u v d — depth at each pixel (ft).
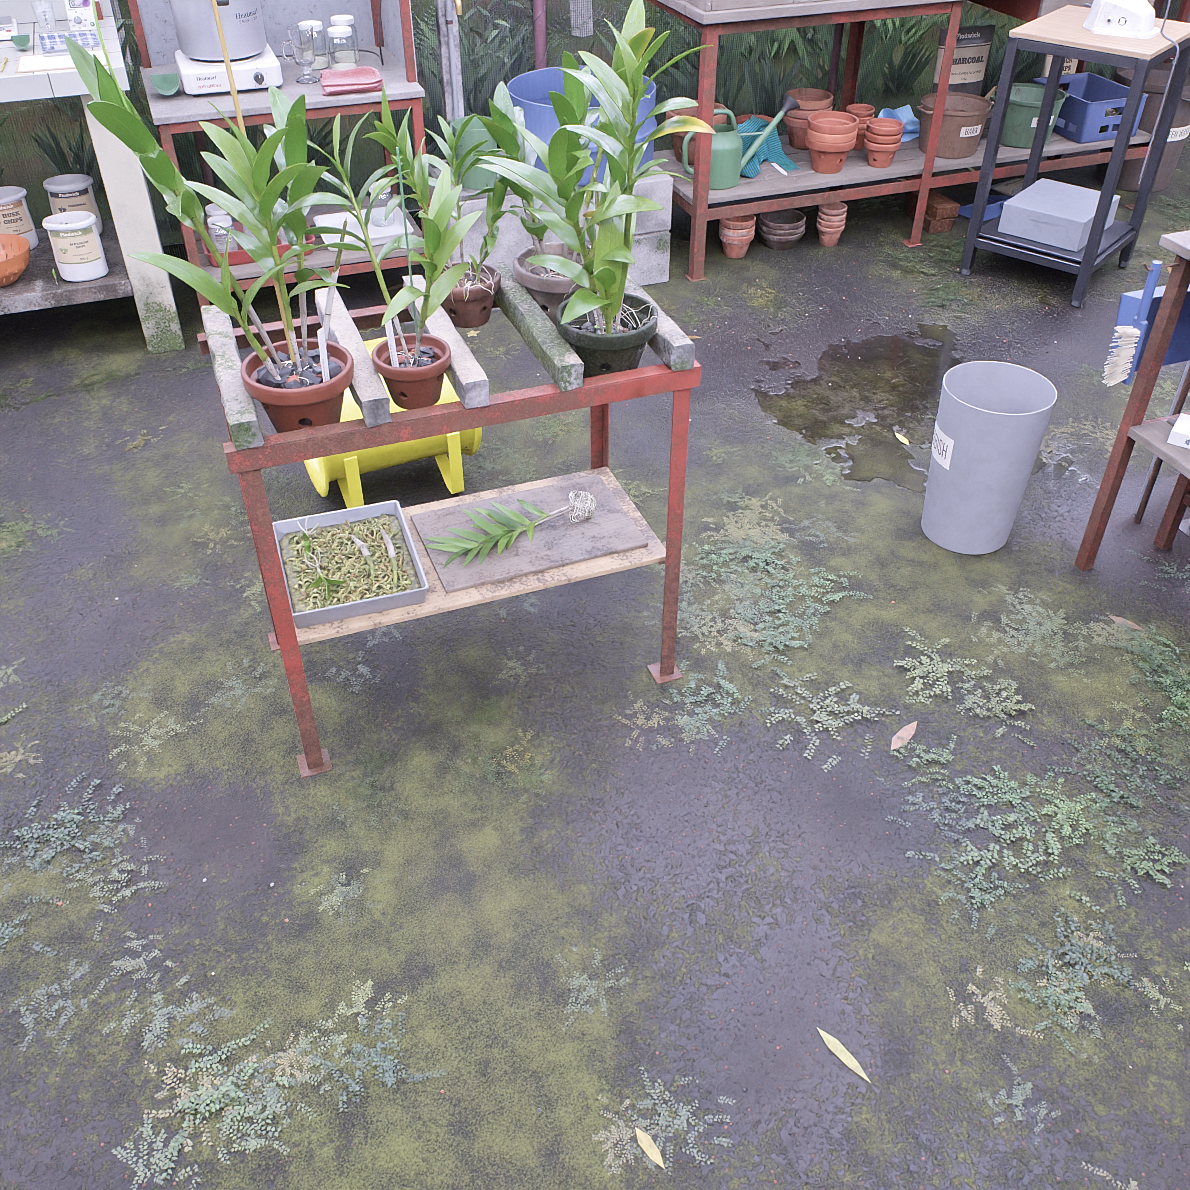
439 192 5.605
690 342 6.404
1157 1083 5.714
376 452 9.086
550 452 10.298
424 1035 5.915
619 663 8.122
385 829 6.961
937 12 12.297
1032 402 8.833
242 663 8.121
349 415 8.834
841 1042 5.887
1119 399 11.049
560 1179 5.354
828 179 13.245
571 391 6.324
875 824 6.992
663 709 7.764
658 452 10.303
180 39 10.853
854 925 6.432
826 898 6.573
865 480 9.949
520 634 8.366
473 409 6.171
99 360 11.663
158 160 5.048
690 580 8.847
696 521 9.471
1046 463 10.162
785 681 7.953
